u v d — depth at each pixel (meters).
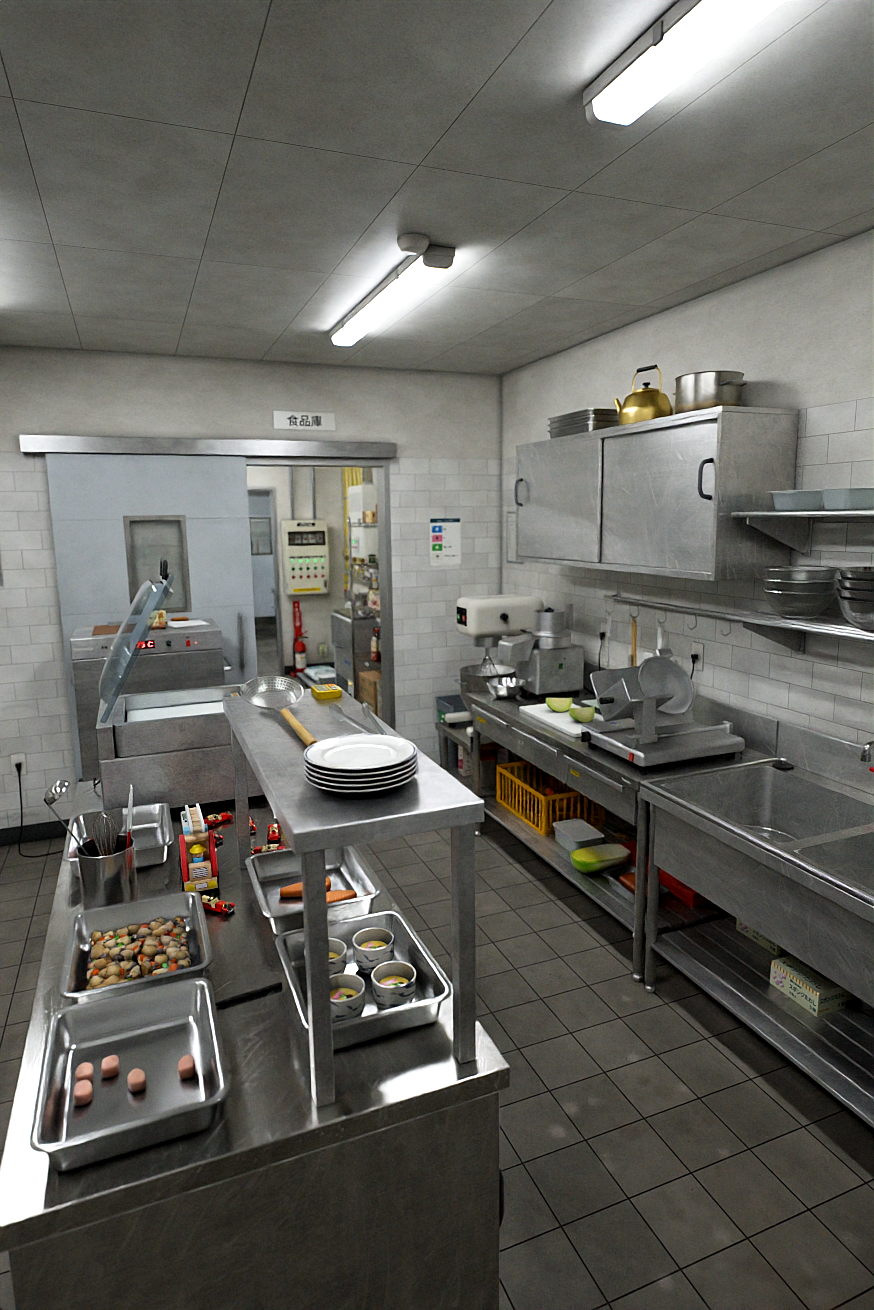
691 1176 2.003
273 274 2.749
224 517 4.243
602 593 3.932
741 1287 1.714
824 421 2.613
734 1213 1.895
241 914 1.722
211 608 4.289
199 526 4.200
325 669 8.050
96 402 3.970
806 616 2.537
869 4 1.330
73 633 3.708
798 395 2.706
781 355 2.762
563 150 1.846
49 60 1.455
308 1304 1.158
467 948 1.212
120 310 3.188
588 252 2.568
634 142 1.811
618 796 2.847
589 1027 2.590
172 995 1.352
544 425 4.348
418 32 1.387
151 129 1.717
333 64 1.481
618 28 1.385
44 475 3.930
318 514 8.396
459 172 1.955
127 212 2.177
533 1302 1.688
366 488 6.989
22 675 4.029
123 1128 1.039
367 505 7.016
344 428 4.473
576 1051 2.475
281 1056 1.265
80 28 1.362
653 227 2.352
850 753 2.590
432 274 2.579
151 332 3.568
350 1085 1.198
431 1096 1.186
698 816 2.396
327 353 4.082
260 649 10.198
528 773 4.187
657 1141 2.116
